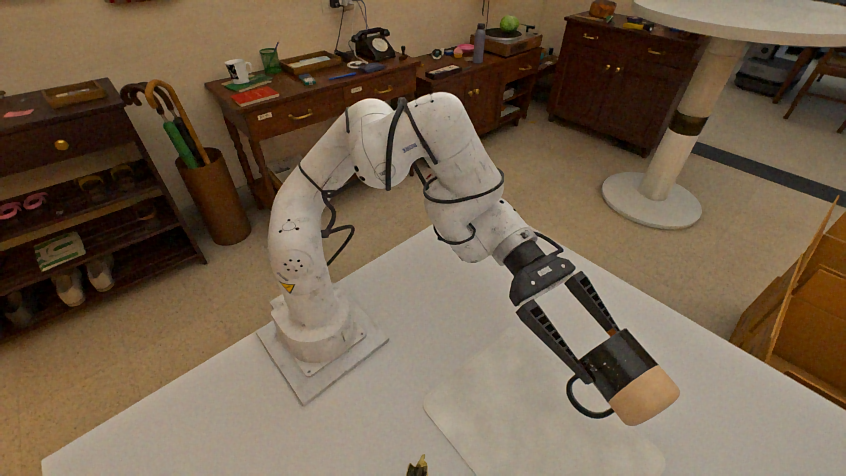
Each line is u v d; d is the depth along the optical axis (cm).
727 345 72.7
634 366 46.4
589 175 252.1
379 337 72.0
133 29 148.1
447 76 219.3
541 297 81.3
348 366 67.4
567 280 59.4
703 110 185.2
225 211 184.1
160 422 60.9
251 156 206.7
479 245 59.7
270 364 68.7
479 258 61.2
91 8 137.6
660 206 217.7
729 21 139.7
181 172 167.6
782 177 252.6
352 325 71.4
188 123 153.4
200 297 170.4
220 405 63.0
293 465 56.4
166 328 157.8
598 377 48.4
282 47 189.3
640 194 225.4
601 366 47.9
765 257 193.9
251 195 217.1
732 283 180.1
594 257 192.6
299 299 58.8
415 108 45.5
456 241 57.1
